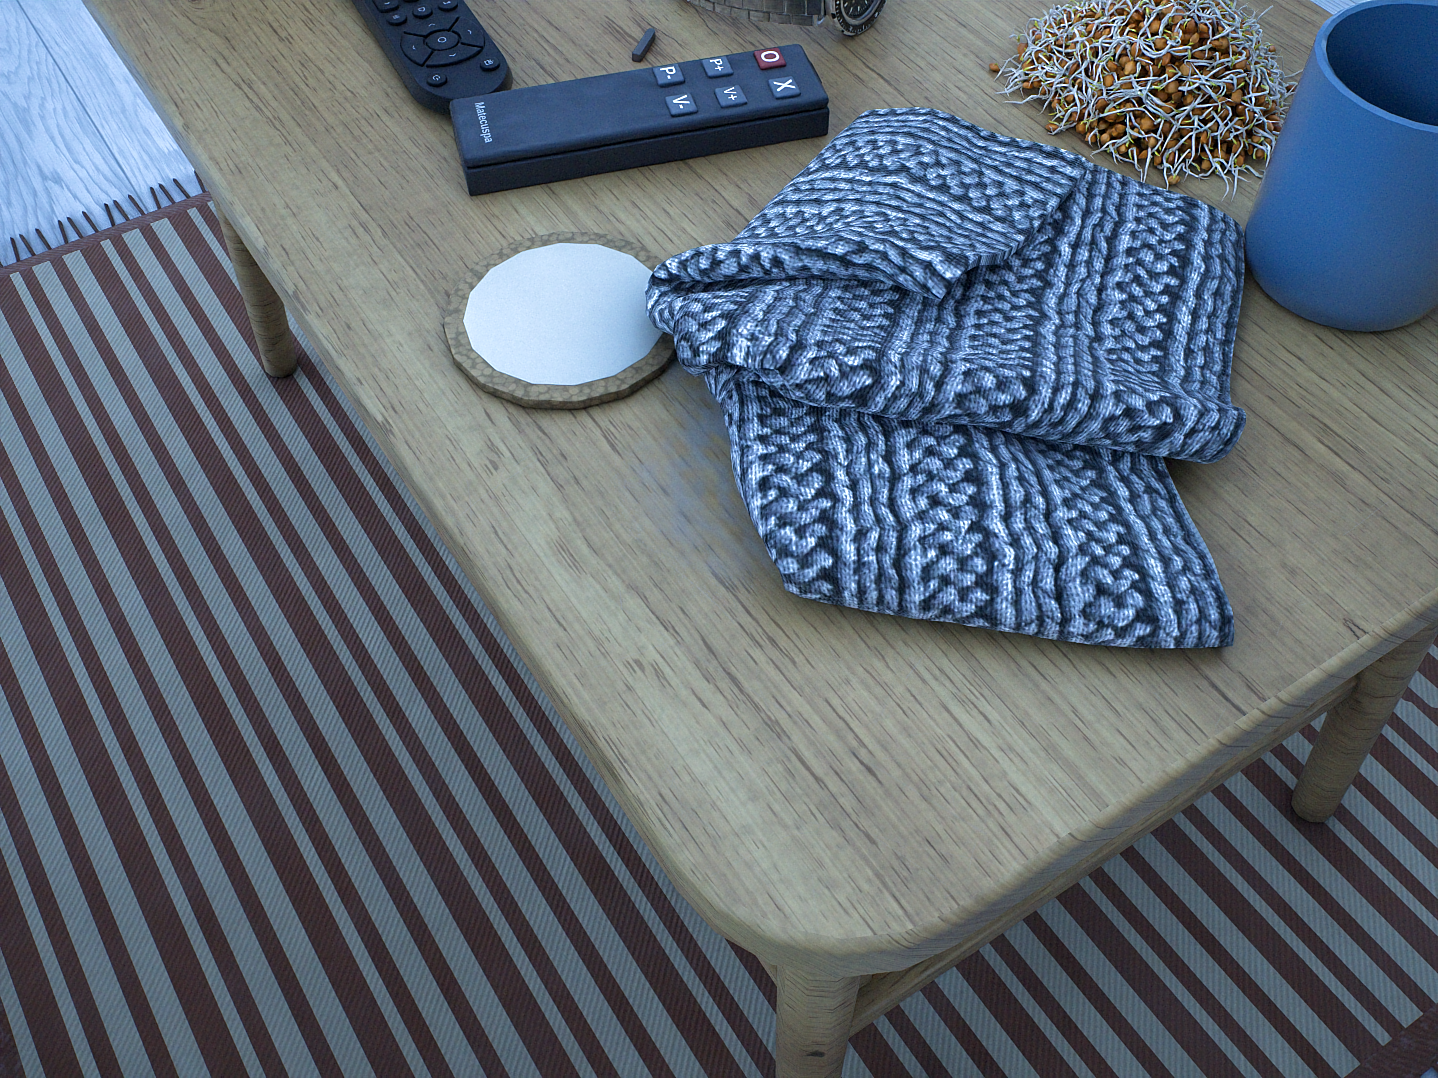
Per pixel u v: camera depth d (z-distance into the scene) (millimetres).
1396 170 478
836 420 474
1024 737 434
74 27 1420
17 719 924
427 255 571
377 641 959
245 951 828
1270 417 514
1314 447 506
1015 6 677
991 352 483
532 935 833
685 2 680
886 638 457
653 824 418
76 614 974
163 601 980
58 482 1047
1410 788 888
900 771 427
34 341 1137
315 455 1062
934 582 444
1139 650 453
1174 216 555
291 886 852
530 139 584
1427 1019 800
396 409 519
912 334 491
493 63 624
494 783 894
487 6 679
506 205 589
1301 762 900
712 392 514
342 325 546
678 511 489
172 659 951
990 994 810
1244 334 541
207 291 1172
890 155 554
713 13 675
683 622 461
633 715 440
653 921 838
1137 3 603
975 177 544
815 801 421
